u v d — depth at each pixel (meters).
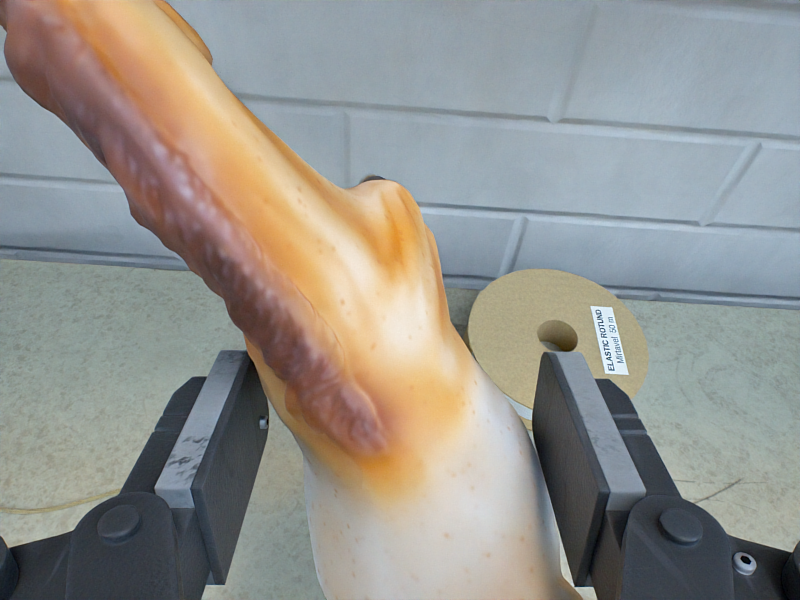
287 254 0.079
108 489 0.301
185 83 0.070
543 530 0.104
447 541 0.096
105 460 0.310
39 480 0.301
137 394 0.335
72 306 0.369
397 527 0.097
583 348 0.346
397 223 0.108
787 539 0.308
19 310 0.365
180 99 0.070
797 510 0.318
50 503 0.294
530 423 0.338
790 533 0.310
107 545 0.072
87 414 0.325
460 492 0.098
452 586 0.095
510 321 0.355
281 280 0.078
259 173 0.076
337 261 0.087
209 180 0.072
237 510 0.099
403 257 0.103
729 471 0.330
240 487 0.101
